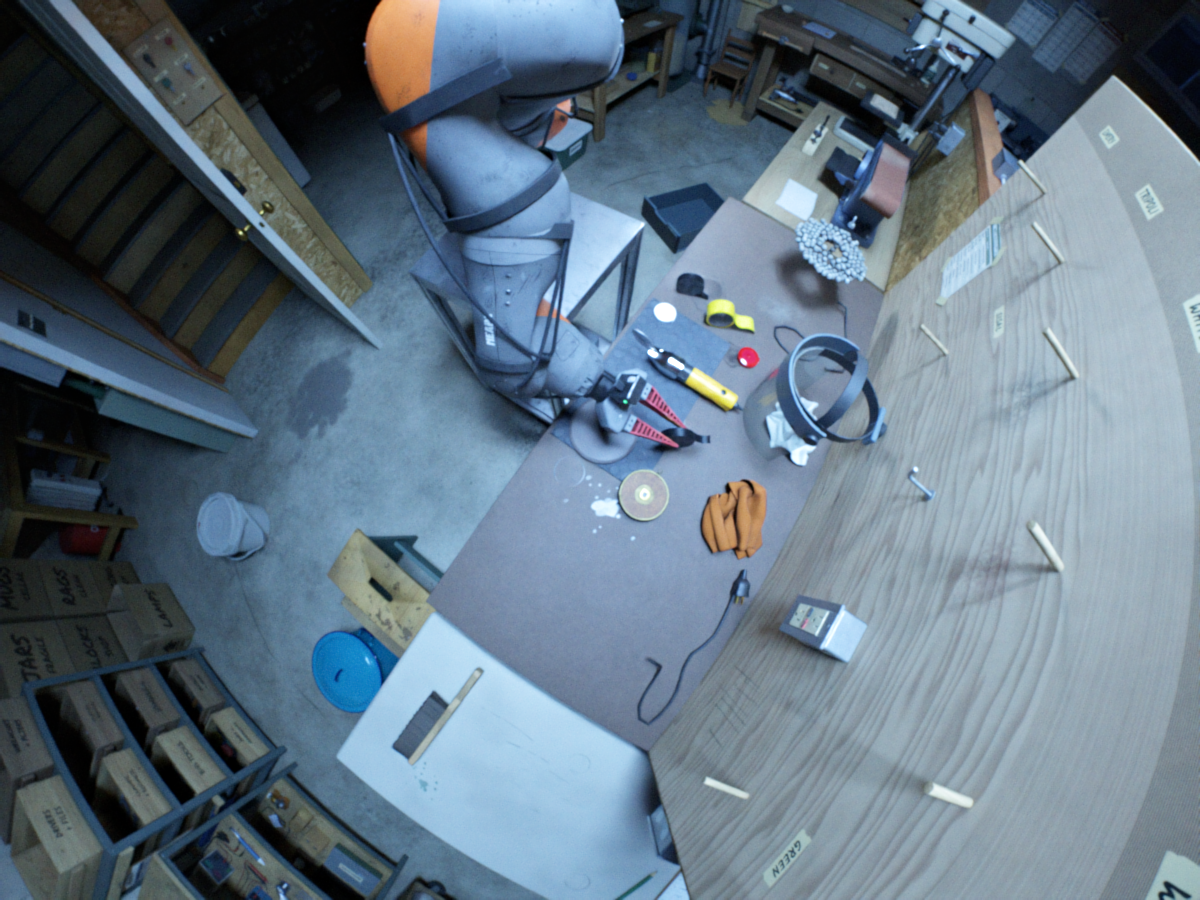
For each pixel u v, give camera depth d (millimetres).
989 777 133
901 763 208
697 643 680
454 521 1560
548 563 718
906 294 733
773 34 1476
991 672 186
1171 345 109
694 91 2350
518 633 685
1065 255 249
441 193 311
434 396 1691
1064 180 254
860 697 307
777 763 342
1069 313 234
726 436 776
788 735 362
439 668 754
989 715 165
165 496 1562
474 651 765
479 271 385
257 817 1029
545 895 600
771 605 621
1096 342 191
